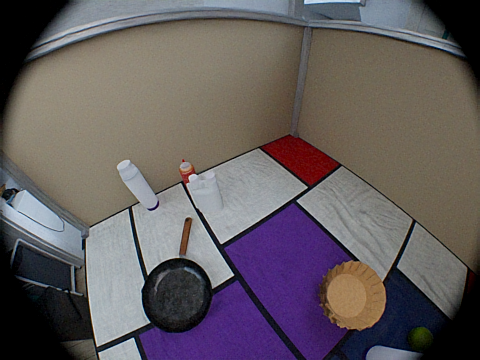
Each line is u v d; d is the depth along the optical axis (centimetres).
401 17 119.3
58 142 33.0
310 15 236.8
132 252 49.1
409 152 48.1
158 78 42.4
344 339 29.8
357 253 47.5
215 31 41.9
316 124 83.7
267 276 44.9
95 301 35.2
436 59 27.4
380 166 61.8
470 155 28.9
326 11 212.5
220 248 51.8
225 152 80.1
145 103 44.8
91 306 33.7
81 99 31.9
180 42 38.9
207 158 75.6
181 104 52.5
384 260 44.1
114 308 34.9
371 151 63.0
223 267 47.2
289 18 48.5
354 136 67.5
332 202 63.7
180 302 38.5
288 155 86.3
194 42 41.1
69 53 23.5
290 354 29.0
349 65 53.1
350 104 61.9
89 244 49.3
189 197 67.4
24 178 28.2
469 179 30.8
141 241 52.4
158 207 63.6
